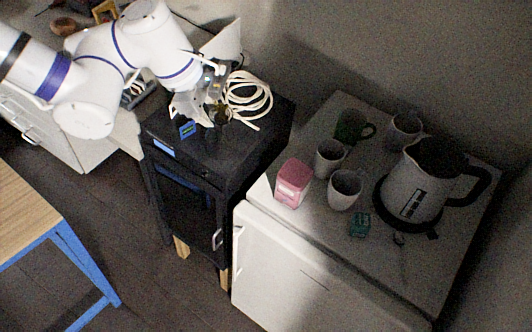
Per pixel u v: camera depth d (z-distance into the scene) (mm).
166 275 1838
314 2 1247
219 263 1511
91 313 1602
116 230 1945
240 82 1258
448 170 927
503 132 1172
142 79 1399
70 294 1768
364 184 1158
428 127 1305
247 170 1162
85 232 1930
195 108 910
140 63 827
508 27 990
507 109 1121
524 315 680
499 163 1246
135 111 1346
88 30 827
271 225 1069
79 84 734
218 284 1830
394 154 1227
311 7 1265
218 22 1553
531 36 977
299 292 1191
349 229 1074
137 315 1736
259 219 1077
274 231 1060
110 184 2084
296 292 1205
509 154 1207
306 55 1401
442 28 1076
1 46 665
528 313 672
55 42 1501
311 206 1105
